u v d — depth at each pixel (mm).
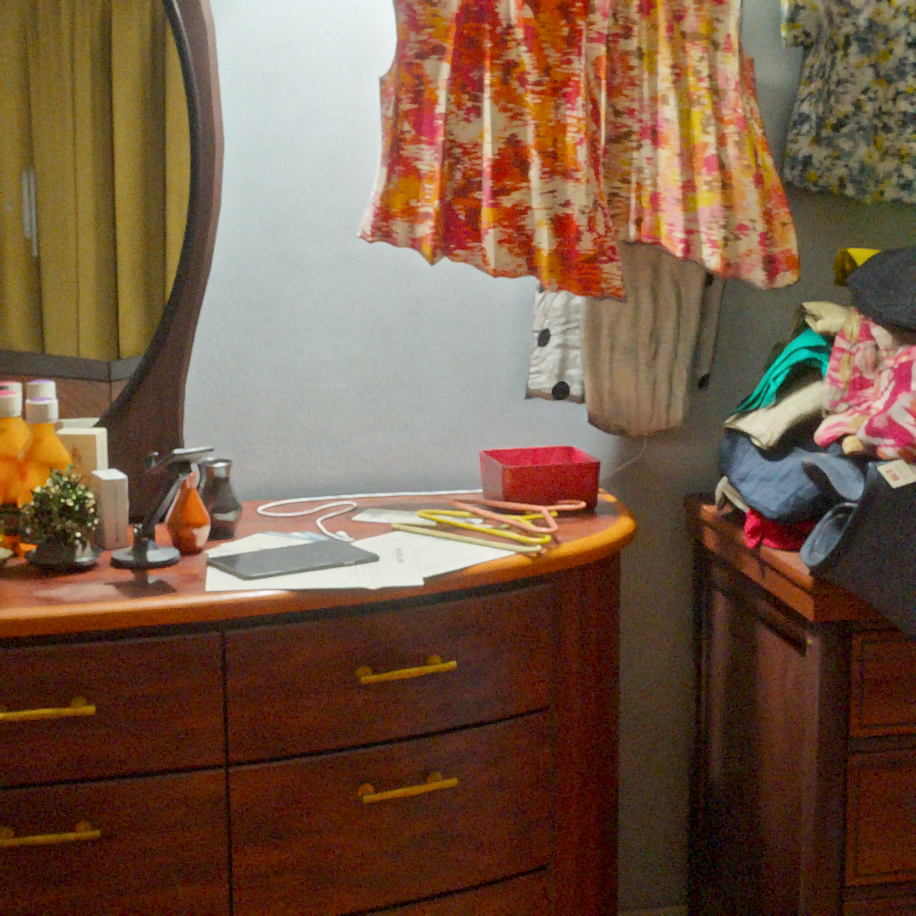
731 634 3361
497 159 3170
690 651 3577
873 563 2863
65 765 2740
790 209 3217
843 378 3126
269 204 3315
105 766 2755
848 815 3022
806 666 3011
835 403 3107
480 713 2970
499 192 3173
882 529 2855
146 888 2799
